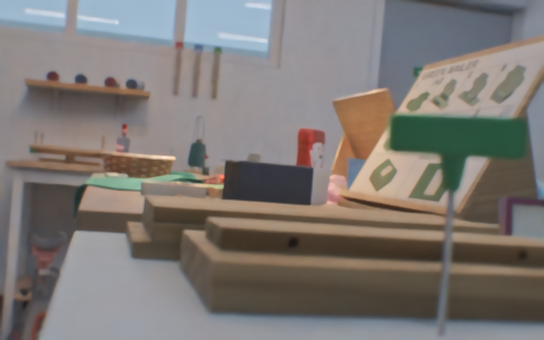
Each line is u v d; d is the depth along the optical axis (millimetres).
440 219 730
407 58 4240
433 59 4281
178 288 469
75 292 429
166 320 376
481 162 951
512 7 4314
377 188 1226
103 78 3708
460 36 4320
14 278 3098
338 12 4010
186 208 600
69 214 3690
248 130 3907
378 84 4200
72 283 456
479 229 669
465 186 951
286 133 3961
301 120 3980
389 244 477
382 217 683
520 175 997
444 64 1295
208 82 3844
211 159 3863
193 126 3832
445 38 4296
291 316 412
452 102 1158
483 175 933
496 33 4379
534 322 455
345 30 4024
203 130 3652
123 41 3755
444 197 986
